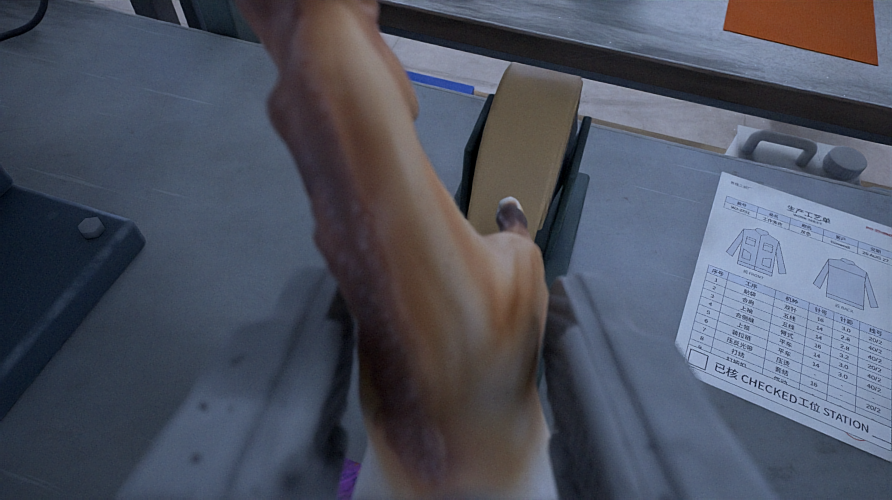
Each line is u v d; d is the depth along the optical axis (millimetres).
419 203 86
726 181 496
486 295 106
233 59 577
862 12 666
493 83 1762
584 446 87
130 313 400
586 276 107
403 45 1865
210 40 595
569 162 355
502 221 175
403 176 84
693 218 470
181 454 64
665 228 463
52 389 366
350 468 341
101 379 371
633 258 444
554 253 417
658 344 86
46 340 366
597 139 524
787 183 498
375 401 103
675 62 599
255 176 482
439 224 91
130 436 350
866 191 495
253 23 86
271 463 64
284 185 477
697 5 666
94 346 385
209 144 503
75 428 352
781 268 442
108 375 373
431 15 641
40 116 517
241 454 65
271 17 85
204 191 470
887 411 375
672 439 67
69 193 464
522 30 627
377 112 82
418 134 520
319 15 82
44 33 592
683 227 464
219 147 501
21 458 340
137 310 402
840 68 601
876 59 611
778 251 452
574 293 102
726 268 440
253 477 62
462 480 103
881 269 444
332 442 98
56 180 472
